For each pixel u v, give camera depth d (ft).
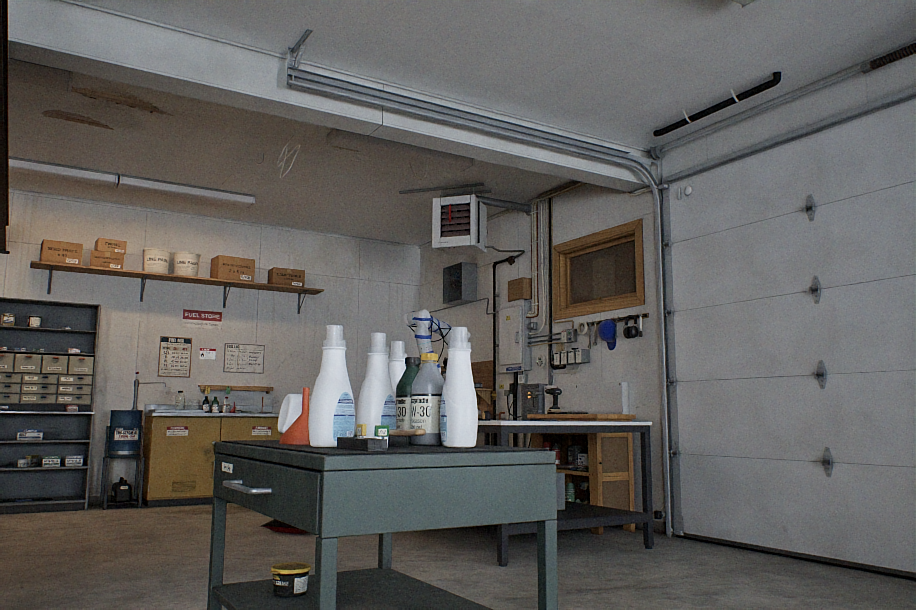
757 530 16.023
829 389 14.866
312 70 15.135
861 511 14.122
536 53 14.710
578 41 14.233
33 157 20.813
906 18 13.348
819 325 15.161
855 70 14.782
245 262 26.244
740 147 17.436
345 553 15.551
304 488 4.320
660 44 14.327
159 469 23.387
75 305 23.761
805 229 15.610
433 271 29.982
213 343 26.312
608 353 20.750
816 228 15.395
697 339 17.848
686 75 15.611
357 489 4.205
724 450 16.930
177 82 13.881
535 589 12.378
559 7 13.061
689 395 17.923
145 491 23.509
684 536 17.729
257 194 24.143
